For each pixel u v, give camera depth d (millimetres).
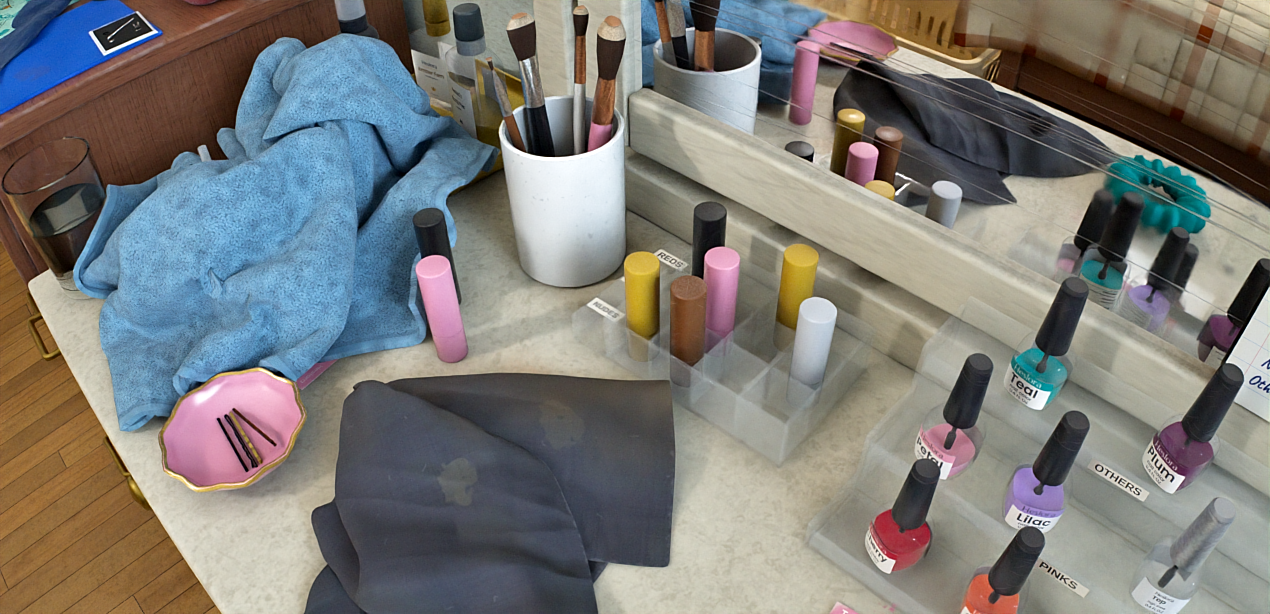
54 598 1159
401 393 443
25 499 1297
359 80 552
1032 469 365
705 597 403
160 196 491
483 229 617
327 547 406
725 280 473
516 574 383
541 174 504
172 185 492
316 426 483
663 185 588
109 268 515
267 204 504
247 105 601
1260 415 347
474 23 620
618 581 411
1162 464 347
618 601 402
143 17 699
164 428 454
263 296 489
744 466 461
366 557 384
